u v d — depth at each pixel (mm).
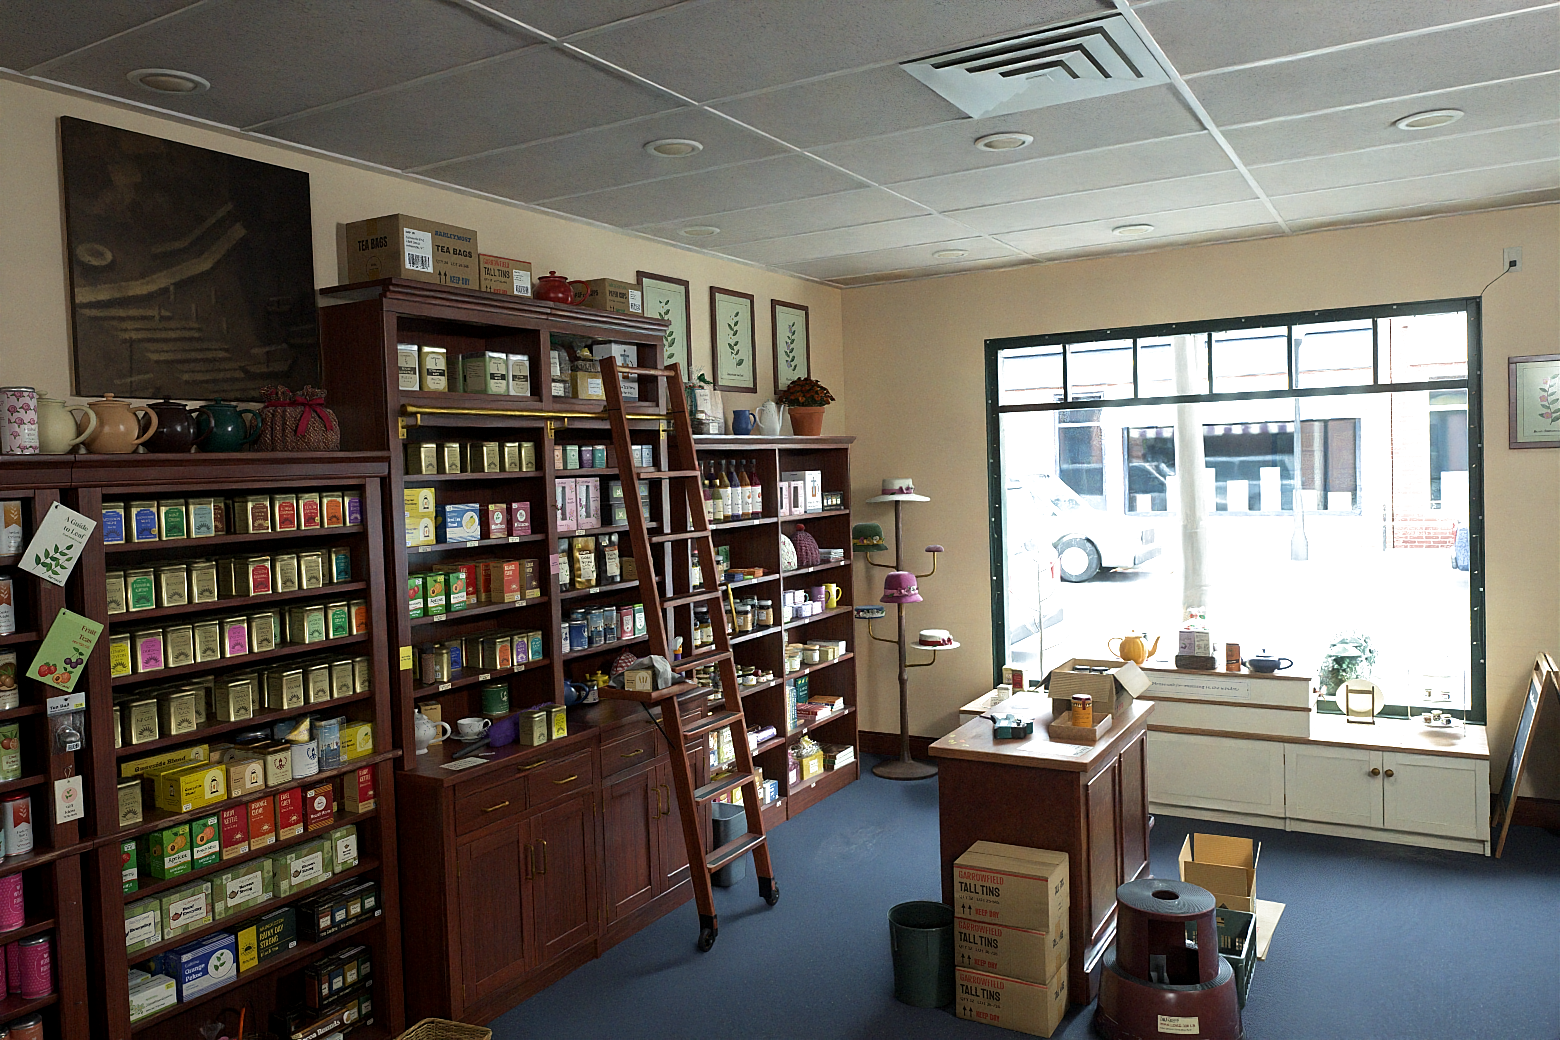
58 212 2997
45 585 2658
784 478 6031
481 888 3638
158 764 3084
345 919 3415
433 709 3905
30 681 2761
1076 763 3650
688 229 4975
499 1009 3740
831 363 6791
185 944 3033
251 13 2553
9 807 2624
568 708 4406
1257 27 2844
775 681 5595
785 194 4446
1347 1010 3593
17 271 2909
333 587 3373
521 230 4509
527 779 3815
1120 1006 3392
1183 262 5898
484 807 3644
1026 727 3994
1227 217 5175
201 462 2970
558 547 4315
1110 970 3455
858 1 2600
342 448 3643
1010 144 3770
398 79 3014
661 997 3837
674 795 4553
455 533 3806
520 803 3785
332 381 3652
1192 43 2940
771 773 5720
